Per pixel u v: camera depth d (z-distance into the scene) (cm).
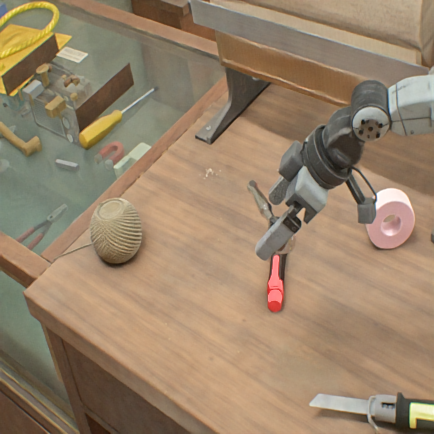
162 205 145.1
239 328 122.7
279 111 156.3
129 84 172.2
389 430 106.2
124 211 134.2
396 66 117.2
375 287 122.6
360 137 92.4
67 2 204.0
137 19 191.1
